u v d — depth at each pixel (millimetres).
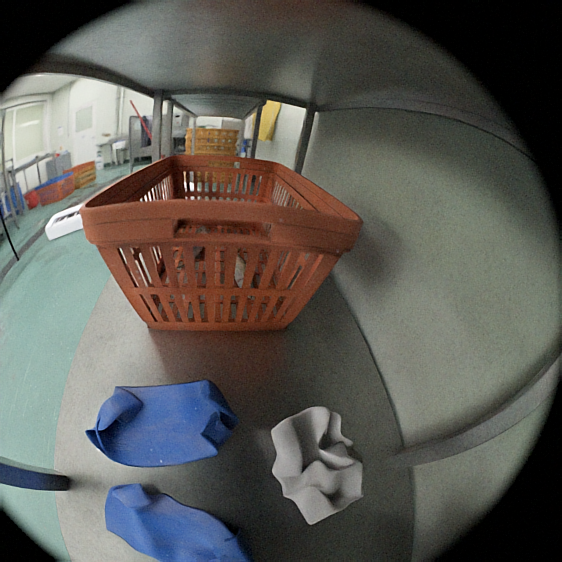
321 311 531
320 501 179
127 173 2613
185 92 516
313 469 239
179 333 425
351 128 454
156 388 328
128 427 262
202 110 1015
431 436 224
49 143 2304
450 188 202
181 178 653
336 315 528
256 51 189
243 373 381
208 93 539
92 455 204
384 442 282
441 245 260
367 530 138
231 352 411
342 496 196
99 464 197
